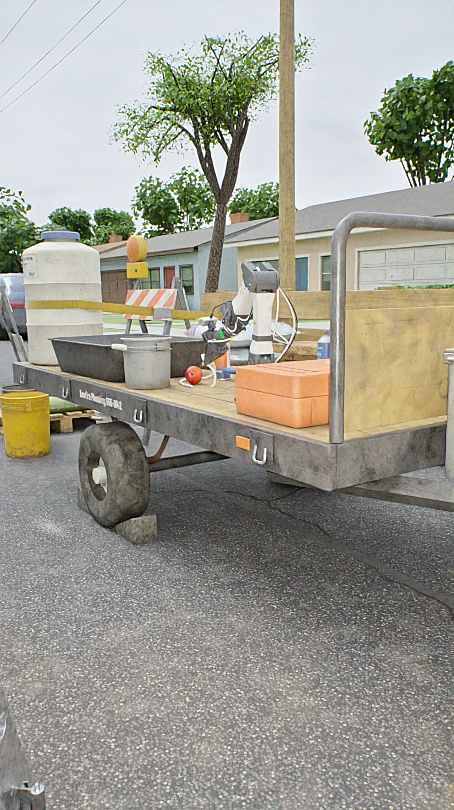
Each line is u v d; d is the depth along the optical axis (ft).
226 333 7.827
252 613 6.614
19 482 11.388
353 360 4.996
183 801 4.192
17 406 12.849
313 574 7.503
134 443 8.788
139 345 7.845
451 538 8.530
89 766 4.515
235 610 6.682
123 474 8.548
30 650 5.994
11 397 13.592
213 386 8.131
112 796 4.244
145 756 4.602
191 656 5.850
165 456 13.047
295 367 6.081
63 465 12.478
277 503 10.040
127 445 8.723
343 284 4.802
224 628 6.328
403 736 4.769
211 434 6.276
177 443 14.164
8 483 11.338
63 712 5.099
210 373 9.470
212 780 4.367
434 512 9.533
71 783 4.362
